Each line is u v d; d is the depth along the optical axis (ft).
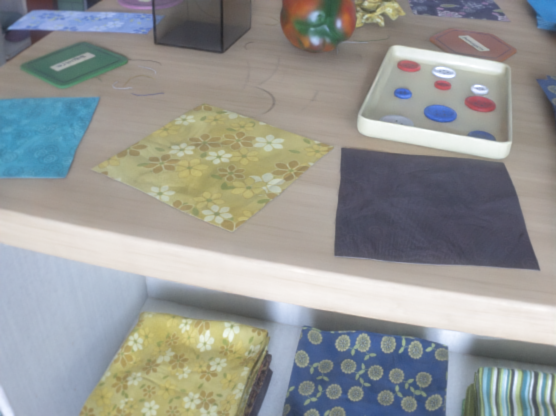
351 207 1.354
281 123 1.645
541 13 2.497
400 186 1.435
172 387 2.185
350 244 1.247
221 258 1.196
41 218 1.231
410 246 1.258
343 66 1.991
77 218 1.241
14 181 1.327
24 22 2.159
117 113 1.625
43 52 1.938
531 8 2.745
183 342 2.388
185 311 2.840
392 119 1.665
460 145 1.561
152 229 1.236
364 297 1.190
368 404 2.086
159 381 2.200
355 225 1.301
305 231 1.275
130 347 2.295
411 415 2.057
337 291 1.192
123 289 2.612
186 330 2.413
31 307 1.893
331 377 2.177
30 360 1.907
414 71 1.963
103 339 2.462
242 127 1.606
